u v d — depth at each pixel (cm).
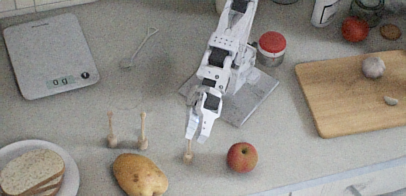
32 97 167.2
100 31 182.3
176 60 178.0
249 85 173.4
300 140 165.9
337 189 171.6
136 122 166.7
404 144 166.6
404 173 175.4
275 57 175.4
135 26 183.9
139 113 168.2
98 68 175.4
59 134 163.8
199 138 142.9
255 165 158.0
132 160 151.8
